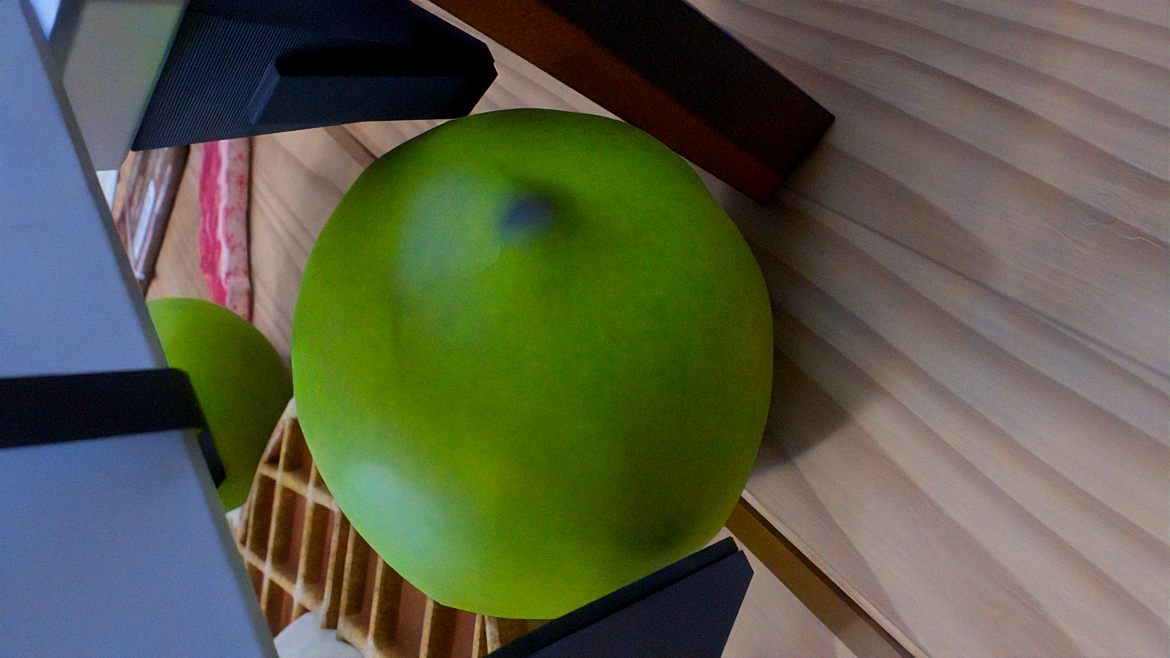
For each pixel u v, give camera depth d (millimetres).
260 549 300
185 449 75
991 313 125
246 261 393
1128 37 115
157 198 518
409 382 113
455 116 142
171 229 523
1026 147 124
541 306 112
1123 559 108
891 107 142
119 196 668
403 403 113
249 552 300
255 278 388
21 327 72
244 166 407
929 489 129
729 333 121
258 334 319
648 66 132
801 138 150
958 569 125
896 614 131
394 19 127
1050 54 122
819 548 143
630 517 116
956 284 130
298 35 115
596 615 105
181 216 507
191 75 113
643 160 123
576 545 117
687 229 120
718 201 170
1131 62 114
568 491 113
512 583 122
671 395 114
